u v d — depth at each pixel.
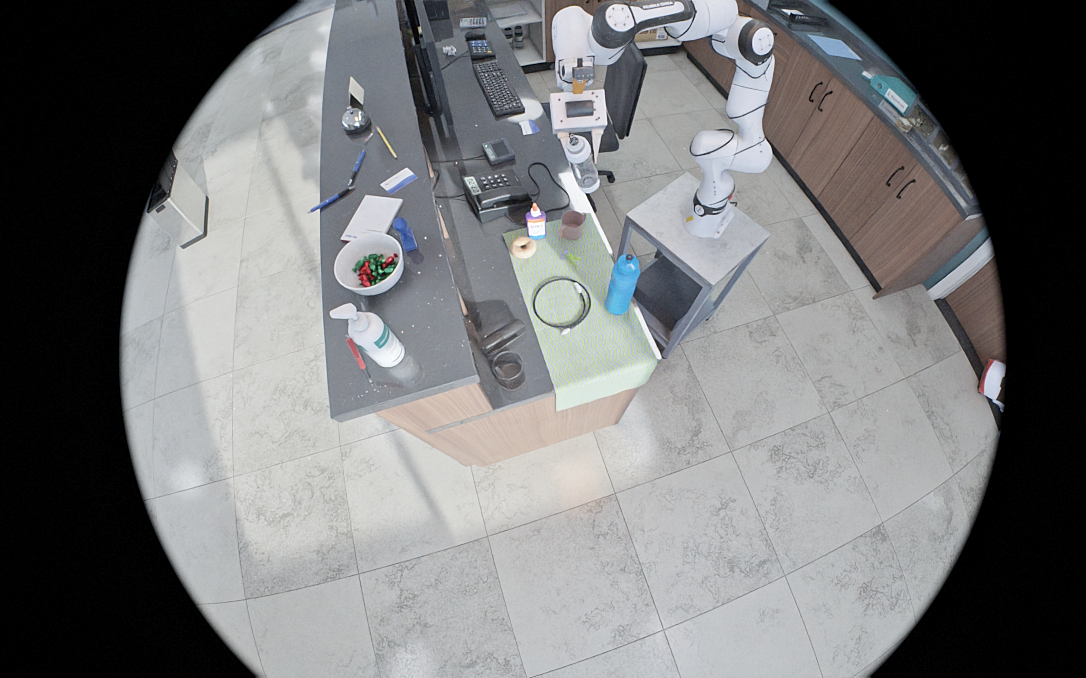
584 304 1.186
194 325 2.059
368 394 0.741
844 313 2.118
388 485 1.731
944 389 1.931
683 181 1.554
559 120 0.893
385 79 1.173
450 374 0.760
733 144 1.105
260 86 3.101
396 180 0.972
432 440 1.153
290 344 2.012
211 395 1.887
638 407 1.890
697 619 1.520
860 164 1.956
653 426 1.853
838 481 1.744
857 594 1.535
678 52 3.202
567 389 1.090
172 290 2.164
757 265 2.241
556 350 1.132
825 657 1.432
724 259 1.396
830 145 2.105
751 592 1.558
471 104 1.599
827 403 1.902
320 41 3.401
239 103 3.006
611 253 1.275
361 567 1.587
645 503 1.712
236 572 1.544
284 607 1.500
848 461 1.781
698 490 1.735
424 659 1.448
